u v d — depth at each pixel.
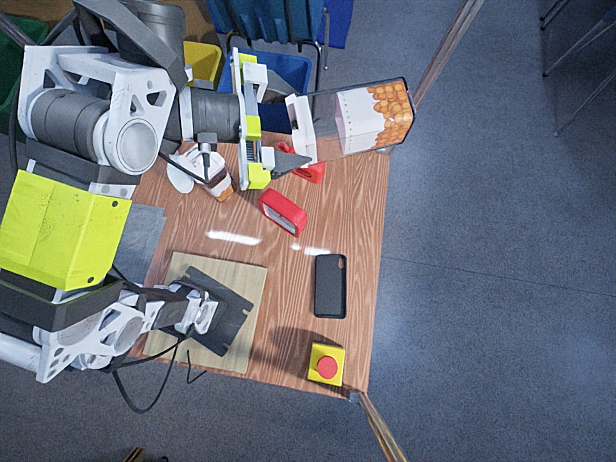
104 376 1.235
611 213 1.399
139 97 0.199
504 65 1.652
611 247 1.354
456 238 1.377
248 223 0.667
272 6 0.950
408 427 1.164
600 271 1.324
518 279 1.319
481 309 1.285
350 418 1.176
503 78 1.628
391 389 1.203
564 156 1.487
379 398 1.194
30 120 0.193
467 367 1.222
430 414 1.176
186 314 0.420
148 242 0.654
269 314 0.610
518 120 1.551
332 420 1.175
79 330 0.212
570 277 1.319
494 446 1.143
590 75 1.622
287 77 1.135
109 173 0.202
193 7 1.170
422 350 1.242
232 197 0.686
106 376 1.235
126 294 0.280
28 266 0.199
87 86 0.232
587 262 1.336
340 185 0.690
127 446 1.163
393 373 1.219
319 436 1.160
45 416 1.198
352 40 1.723
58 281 0.197
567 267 1.331
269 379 0.576
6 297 0.191
